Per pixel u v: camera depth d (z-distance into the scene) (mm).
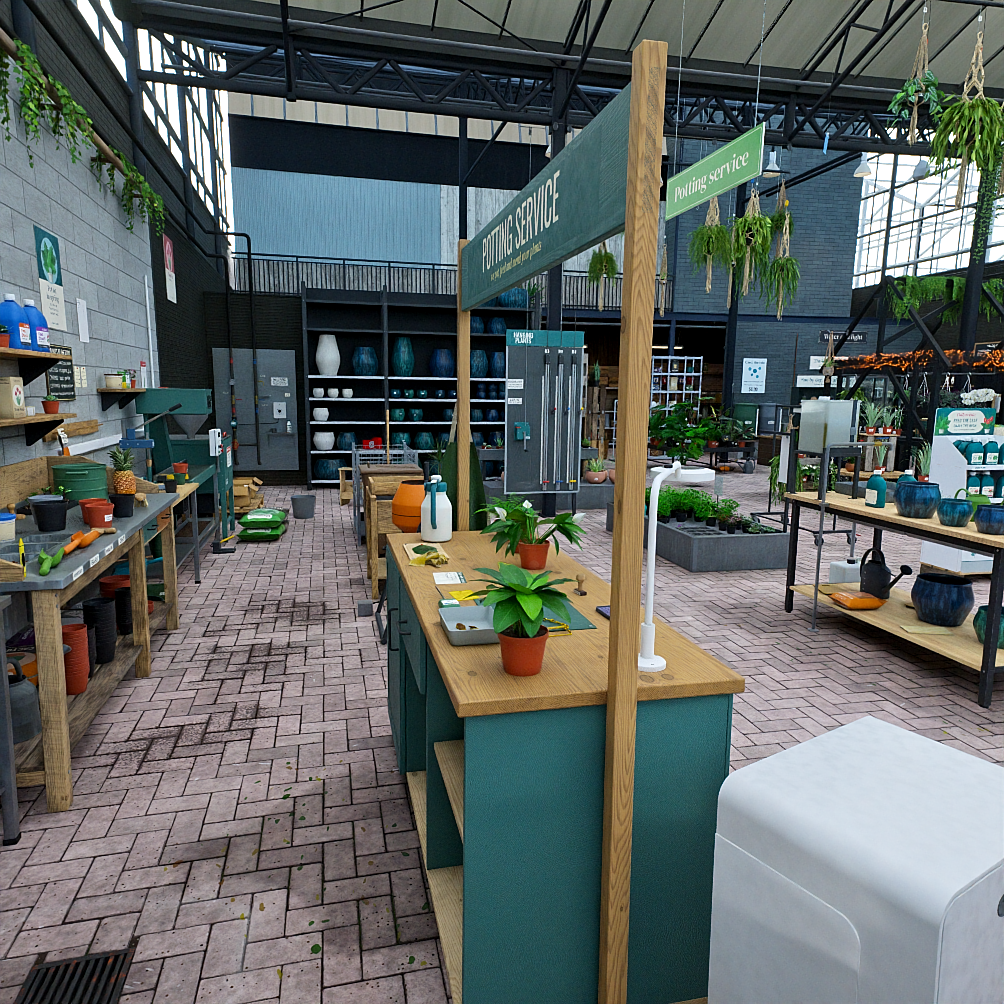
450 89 8093
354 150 15435
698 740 1704
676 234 16577
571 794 1649
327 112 15344
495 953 1665
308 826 2665
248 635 4658
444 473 3405
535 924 1678
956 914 1064
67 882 2378
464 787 1592
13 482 4019
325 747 3232
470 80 12992
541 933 1685
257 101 15040
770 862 1261
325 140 15281
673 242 16807
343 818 2712
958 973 1092
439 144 15802
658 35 8184
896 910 1088
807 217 17258
